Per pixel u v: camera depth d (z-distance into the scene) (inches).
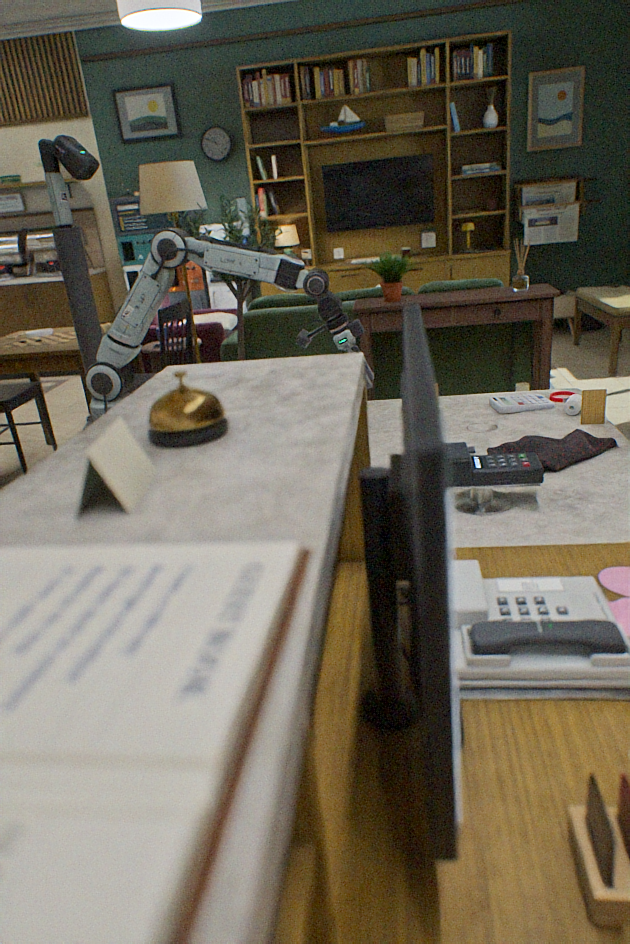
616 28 213.88
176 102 234.73
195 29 226.15
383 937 21.66
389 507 25.14
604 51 216.40
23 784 10.76
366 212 237.48
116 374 51.50
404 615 37.71
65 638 14.12
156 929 8.14
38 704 12.12
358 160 234.36
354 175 233.45
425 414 17.02
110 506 21.98
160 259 47.99
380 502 26.57
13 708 12.09
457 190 235.14
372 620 28.95
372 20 219.22
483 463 48.71
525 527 45.91
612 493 49.49
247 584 15.59
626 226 234.39
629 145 225.27
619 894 20.99
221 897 9.17
